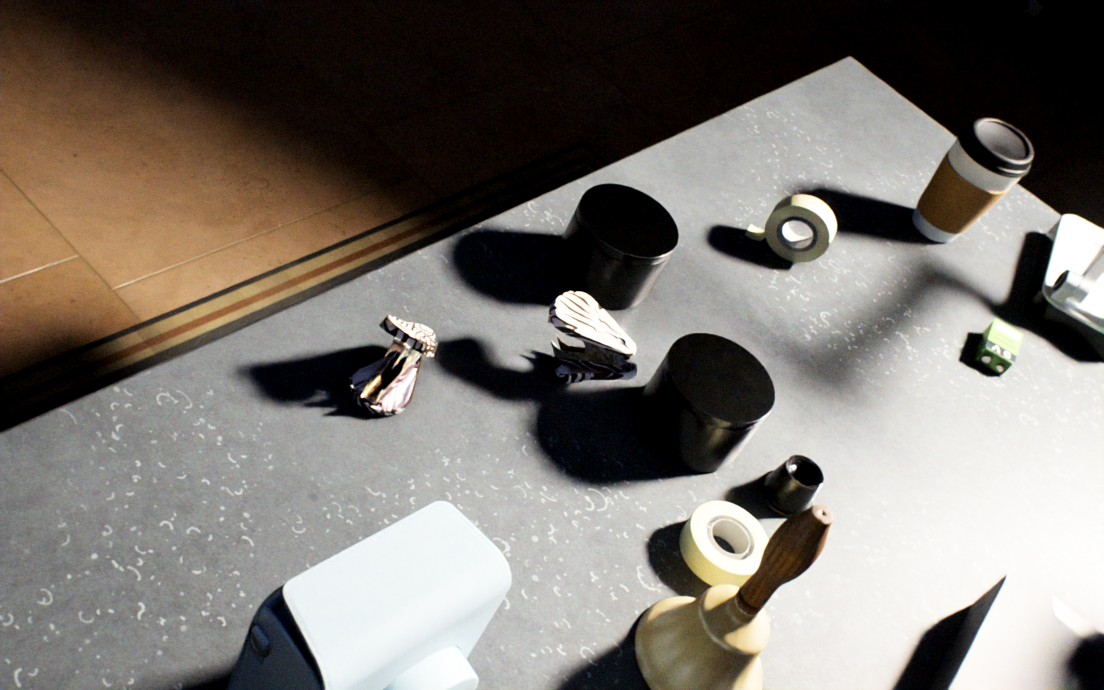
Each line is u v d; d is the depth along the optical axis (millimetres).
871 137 1258
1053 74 3347
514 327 907
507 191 2268
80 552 681
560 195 1029
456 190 2230
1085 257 1181
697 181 1108
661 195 1076
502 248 961
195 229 1953
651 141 2540
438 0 2618
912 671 820
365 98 2317
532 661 728
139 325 1787
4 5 2149
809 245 1067
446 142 2312
